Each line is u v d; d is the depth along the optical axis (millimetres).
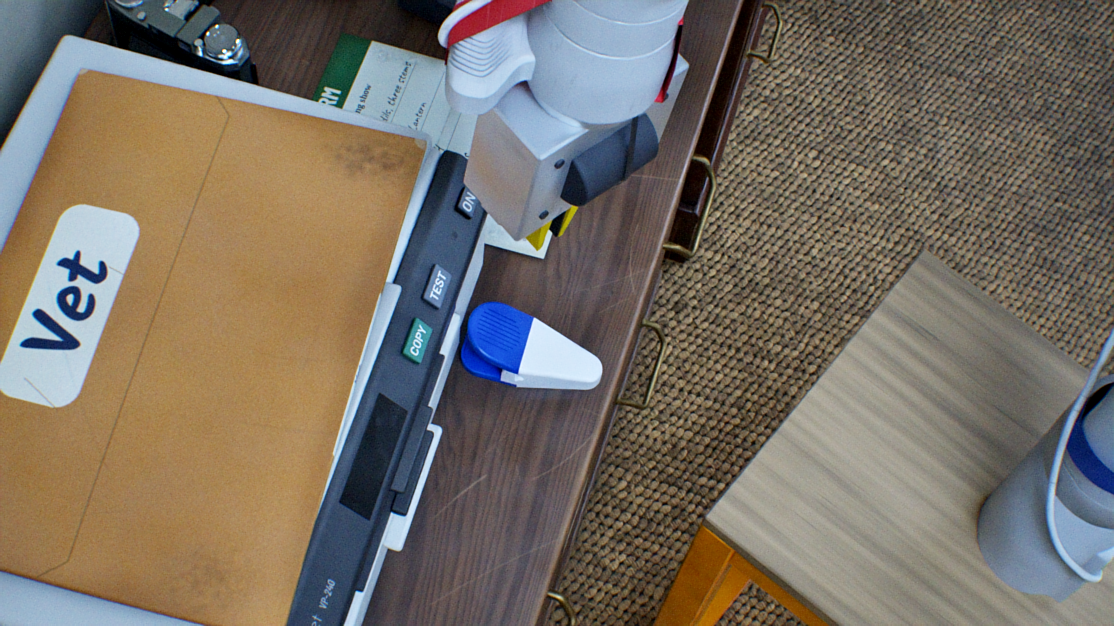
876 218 2078
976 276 2050
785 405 1937
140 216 933
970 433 1177
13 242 917
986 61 2223
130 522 843
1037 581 1095
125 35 1108
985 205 2104
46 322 895
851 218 2075
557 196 831
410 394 942
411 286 957
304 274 924
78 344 890
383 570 1010
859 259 2046
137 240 925
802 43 2207
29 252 915
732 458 1898
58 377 879
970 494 1153
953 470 1161
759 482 1144
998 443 1175
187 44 1066
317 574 872
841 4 2248
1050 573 1077
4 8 1083
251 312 909
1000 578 1122
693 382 1942
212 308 908
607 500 1859
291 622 854
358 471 904
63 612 825
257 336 902
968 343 1213
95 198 936
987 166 2135
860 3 2252
